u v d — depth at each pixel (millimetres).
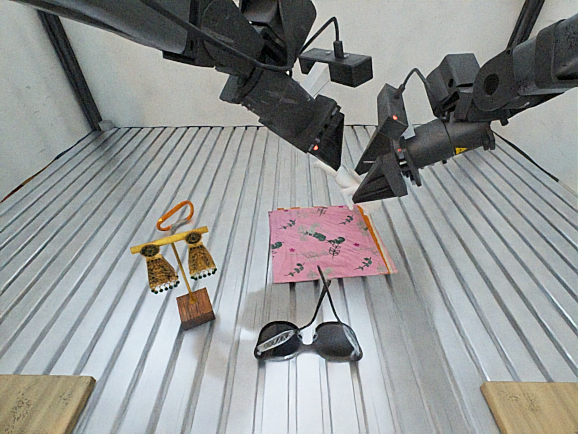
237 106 919
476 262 493
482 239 536
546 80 275
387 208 607
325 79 379
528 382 331
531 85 292
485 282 470
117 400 338
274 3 301
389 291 462
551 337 393
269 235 549
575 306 422
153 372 361
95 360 374
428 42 798
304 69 424
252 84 324
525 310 418
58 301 444
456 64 411
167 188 679
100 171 745
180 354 378
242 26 270
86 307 439
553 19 689
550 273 469
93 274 484
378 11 758
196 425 317
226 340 391
